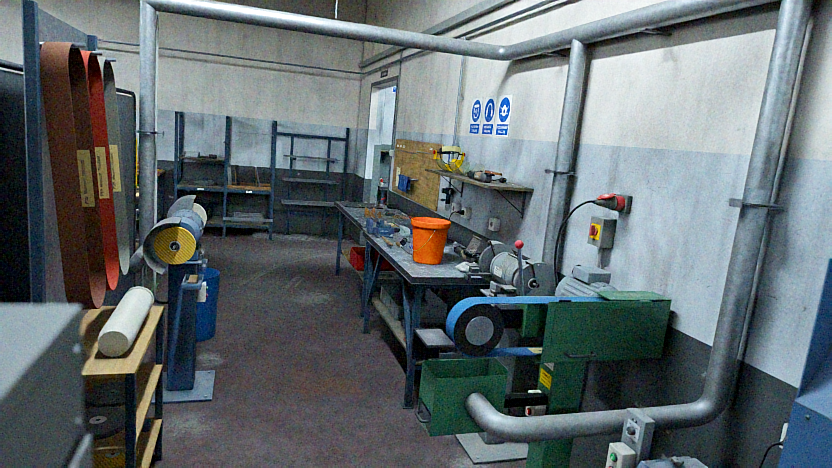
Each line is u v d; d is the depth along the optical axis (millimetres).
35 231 1692
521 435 1764
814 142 1685
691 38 2168
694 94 2143
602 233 2547
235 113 7943
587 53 2828
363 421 3176
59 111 1680
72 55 1809
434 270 3369
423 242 3471
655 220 2321
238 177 7710
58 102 1675
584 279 2404
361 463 2773
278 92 8058
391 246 3886
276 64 7974
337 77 8262
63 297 2036
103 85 2081
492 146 3870
